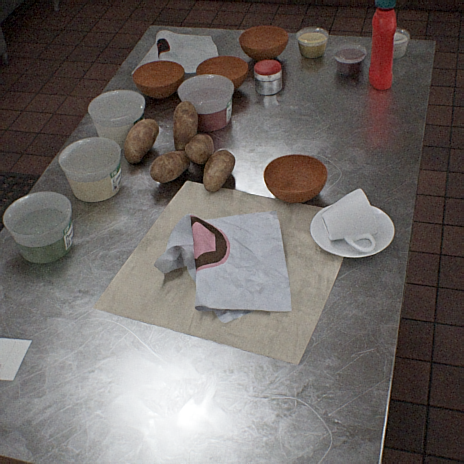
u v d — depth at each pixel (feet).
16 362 3.919
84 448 3.504
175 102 5.735
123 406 3.666
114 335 4.014
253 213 4.670
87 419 3.624
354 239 4.291
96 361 3.890
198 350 3.894
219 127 5.389
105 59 12.617
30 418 3.653
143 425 3.575
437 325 7.779
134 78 5.739
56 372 3.855
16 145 10.867
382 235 4.384
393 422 6.951
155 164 4.830
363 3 13.296
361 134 5.238
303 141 5.226
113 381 3.784
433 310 7.934
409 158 4.990
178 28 6.662
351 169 4.947
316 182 4.761
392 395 7.173
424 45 6.110
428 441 6.775
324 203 4.707
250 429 3.515
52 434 3.575
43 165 10.445
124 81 6.031
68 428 3.594
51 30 13.590
